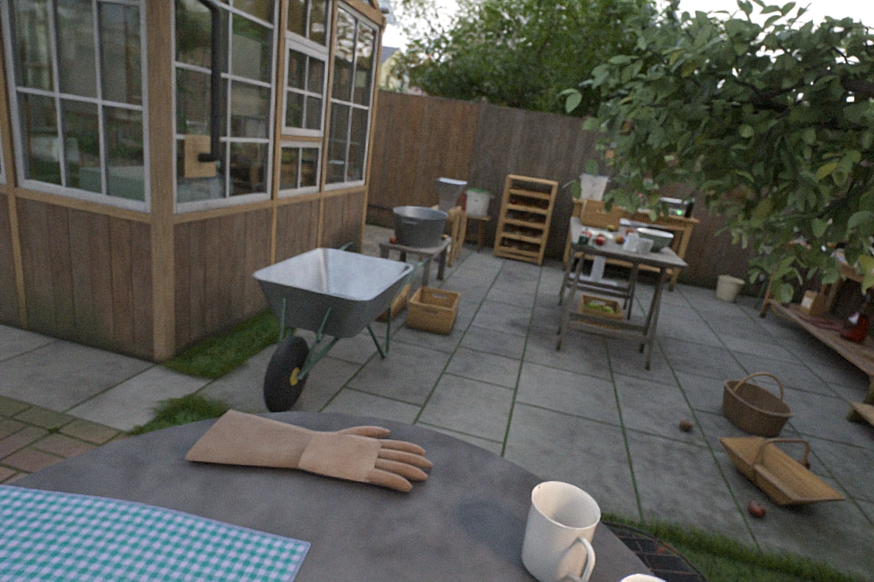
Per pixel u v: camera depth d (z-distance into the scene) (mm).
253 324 3345
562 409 2859
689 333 4561
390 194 7088
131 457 722
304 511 671
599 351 3809
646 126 1970
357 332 2567
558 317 4447
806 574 1901
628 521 2004
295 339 2369
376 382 2844
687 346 4217
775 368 4016
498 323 4076
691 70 1834
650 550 1313
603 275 6336
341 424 875
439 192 5518
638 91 1984
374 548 630
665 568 1282
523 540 647
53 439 2017
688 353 4057
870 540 2156
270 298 2501
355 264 3164
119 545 579
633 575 530
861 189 1923
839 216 1970
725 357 4094
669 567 1277
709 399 3275
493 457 848
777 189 1924
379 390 2763
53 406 2215
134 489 665
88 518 609
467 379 3049
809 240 2260
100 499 639
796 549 2034
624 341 4102
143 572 551
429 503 720
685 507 2187
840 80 1752
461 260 5986
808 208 1886
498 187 6742
